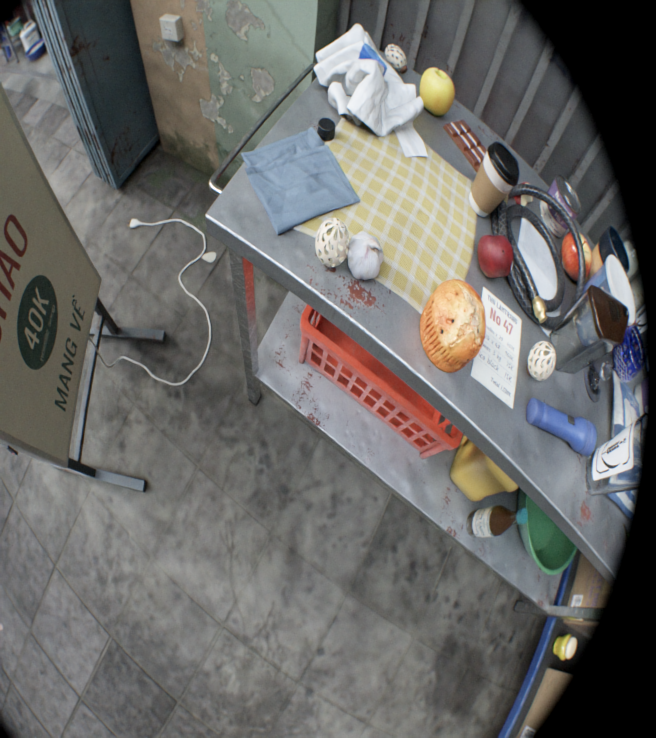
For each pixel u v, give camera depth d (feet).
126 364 4.036
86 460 3.728
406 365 1.387
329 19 2.352
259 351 3.302
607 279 1.116
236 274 1.965
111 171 4.319
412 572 3.429
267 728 2.968
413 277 1.488
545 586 2.615
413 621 3.277
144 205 4.664
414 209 1.597
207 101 3.641
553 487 1.228
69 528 3.506
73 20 2.419
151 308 4.220
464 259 1.526
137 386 3.960
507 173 1.277
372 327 1.425
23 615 3.145
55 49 2.660
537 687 2.393
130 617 3.279
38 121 5.532
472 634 3.174
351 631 3.278
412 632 3.249
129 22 3.116
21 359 2.015
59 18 2.228
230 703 3.047
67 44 2.539
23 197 1.798
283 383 3.225
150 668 3.127
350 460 3.770
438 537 3.522
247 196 1.597
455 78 2.179
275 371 3.253
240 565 3.475
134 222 4.528
